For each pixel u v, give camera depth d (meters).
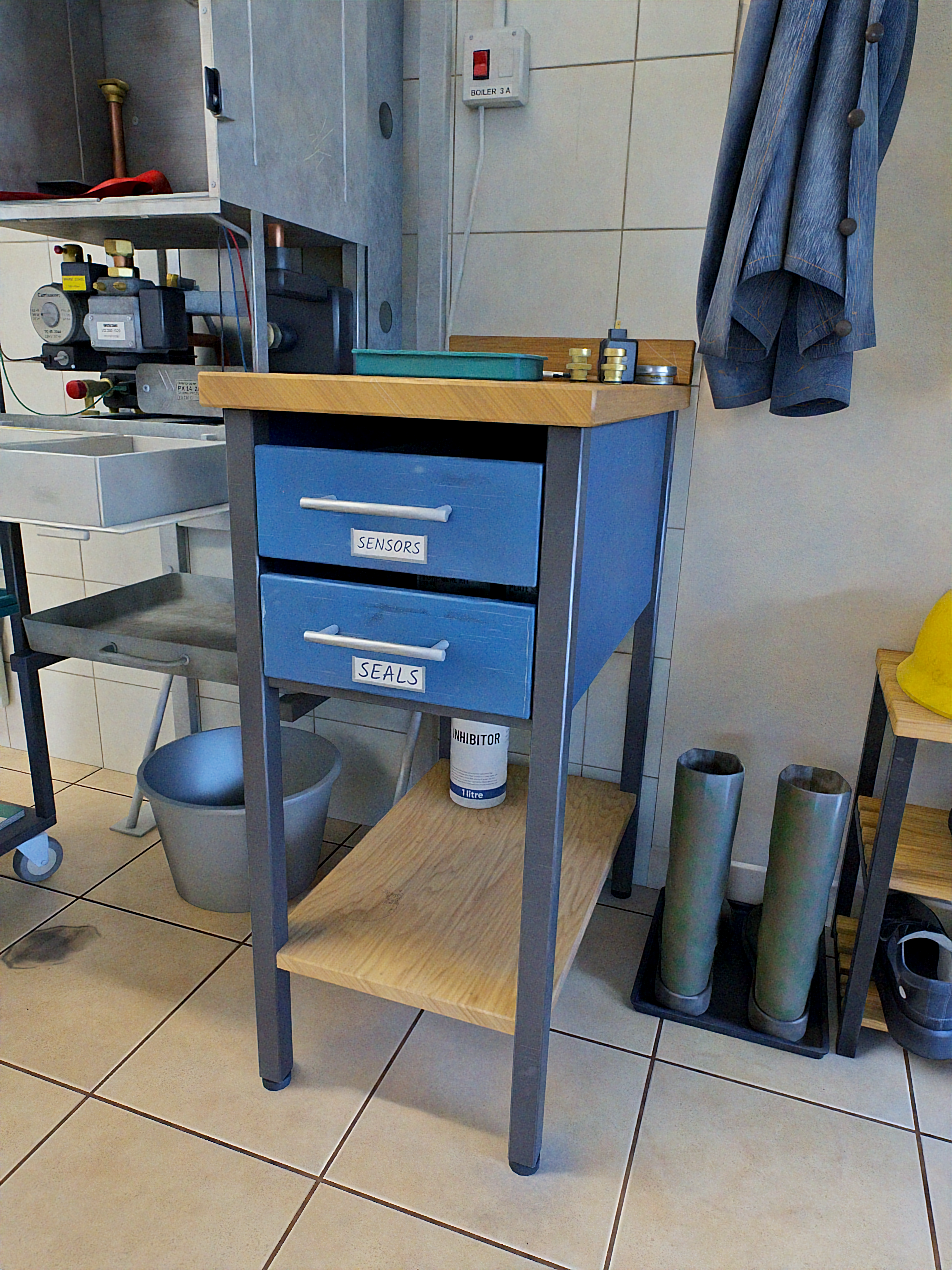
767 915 1.086
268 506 0.796
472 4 1.167
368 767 1.564
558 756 0.766
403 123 1.239
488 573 0.740
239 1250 0.826
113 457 0.793
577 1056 1.076
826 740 1.278
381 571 1.045
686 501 1.248
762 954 1.107
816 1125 0.987
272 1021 0.978
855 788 1.266
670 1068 1.062
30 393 1.594
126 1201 0.870
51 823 1.370
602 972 1.230
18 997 1.142
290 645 0.829
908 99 1.039
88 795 1.680
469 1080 1.033
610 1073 1.051
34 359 1.108
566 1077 1.043
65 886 1.387
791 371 1.088
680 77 1.108
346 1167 0.915
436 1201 0.881
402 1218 0.862
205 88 0.824
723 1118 0.992
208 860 1.288
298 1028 1.106
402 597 0.774
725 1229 0.862
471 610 0.754
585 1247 0.840
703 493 1.242
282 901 0.950
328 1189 0.890
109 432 1.062
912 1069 1.074
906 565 1.178
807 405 1.127
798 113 0.955
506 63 1.144
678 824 1.075
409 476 0.740
